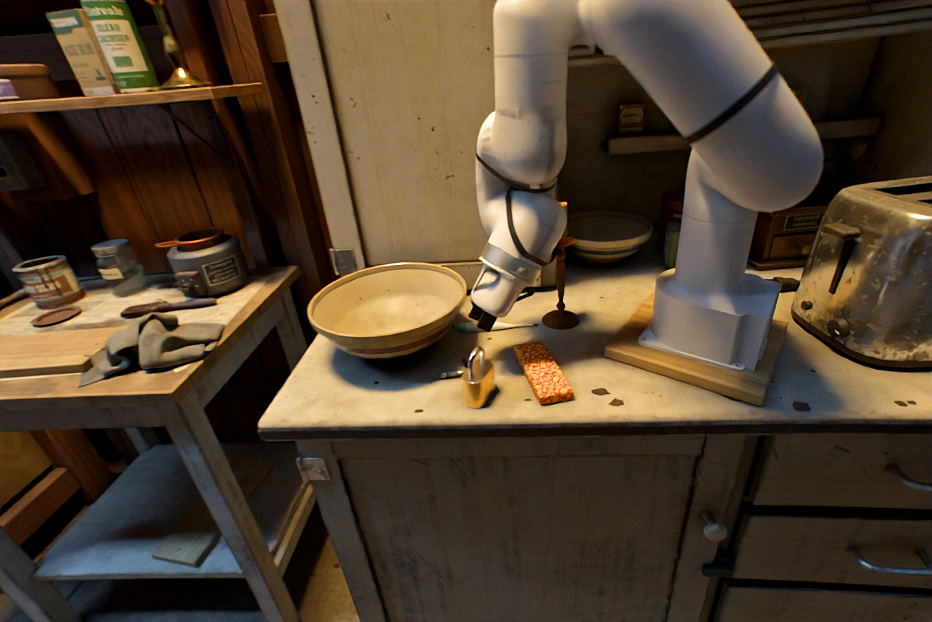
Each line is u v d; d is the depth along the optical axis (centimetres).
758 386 52.2
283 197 109.2
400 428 55.1
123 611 122.7
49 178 110.9
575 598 77.8
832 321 57.6
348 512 69.8
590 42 44.6
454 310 60.9
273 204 110.2
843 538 64.9
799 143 38.1
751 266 83.3
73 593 129.0
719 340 54.7
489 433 54.4
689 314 55.7
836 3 60.2
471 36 63.2
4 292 138.7
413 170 72.7
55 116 111.4
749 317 52.3
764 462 59.5
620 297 77.1
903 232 49.7
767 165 38.9
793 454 58.2
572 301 77.2
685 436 58.0
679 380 56.7
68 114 112.4
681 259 56.8
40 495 138.6
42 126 108.3
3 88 84.7
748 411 51.2
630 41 36.2
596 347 64.7
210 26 96.8
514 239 53.6
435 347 68.2
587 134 96.7
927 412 49.3
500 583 77.2
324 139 70.6
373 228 77.9
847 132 86.9
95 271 133.3
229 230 124.3
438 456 62.7
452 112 68.1
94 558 110.5
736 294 55.6
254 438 162.1
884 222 51.5
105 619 121.4
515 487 65.6
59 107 83.1
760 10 60.9
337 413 56.8
